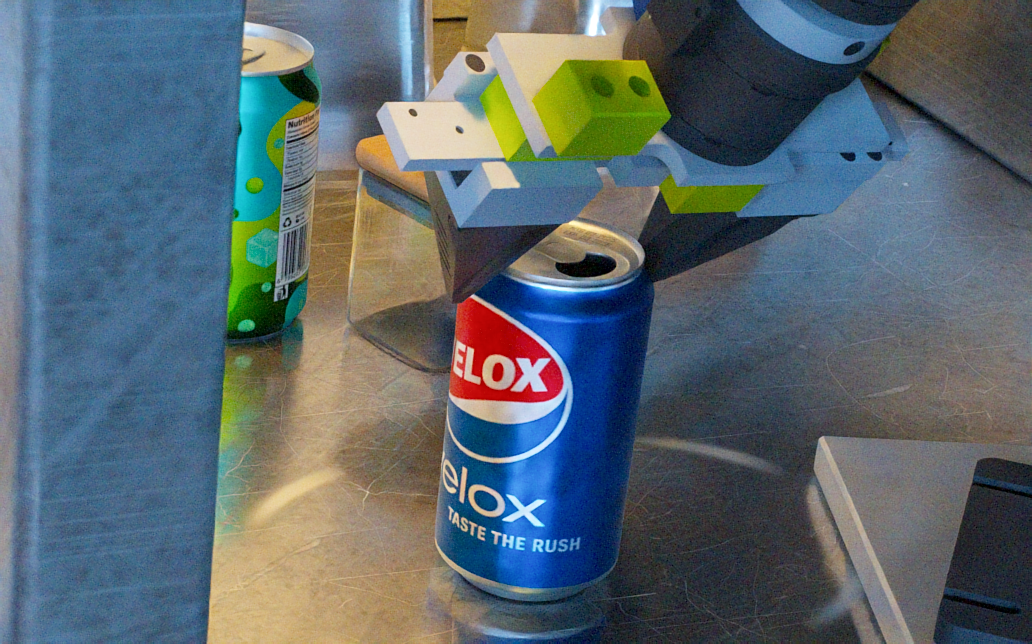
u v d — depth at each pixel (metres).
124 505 0.405
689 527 0.915
